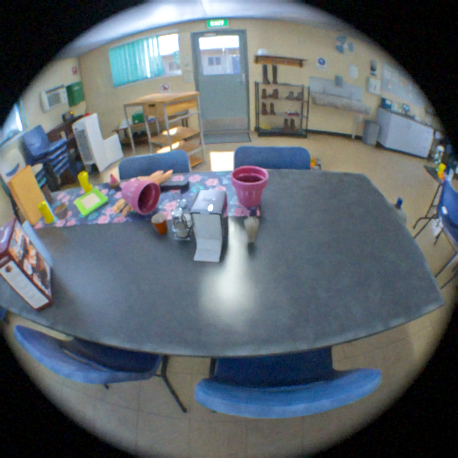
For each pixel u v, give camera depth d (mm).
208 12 1849
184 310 570
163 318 552
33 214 907
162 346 491
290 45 2549
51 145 2124
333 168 2648
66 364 391
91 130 2576
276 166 1210
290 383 578
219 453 644
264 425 769
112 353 720
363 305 522
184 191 997
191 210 657
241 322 536
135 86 3101
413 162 3063
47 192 1045
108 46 2395
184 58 2802
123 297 601
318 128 3662
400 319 456
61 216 894
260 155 1180
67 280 645
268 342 488
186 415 835
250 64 2892
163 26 2276
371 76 2651
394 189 2277
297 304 559
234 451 652
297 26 2234
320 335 482
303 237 743
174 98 1976
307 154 1134
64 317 533
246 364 696
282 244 726
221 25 2309
